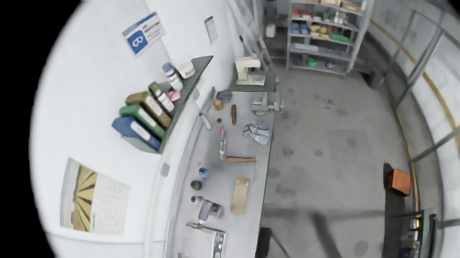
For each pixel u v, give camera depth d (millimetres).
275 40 3671
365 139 2140
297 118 2357
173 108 721
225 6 1154
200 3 753
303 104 2481
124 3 189
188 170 1111
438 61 1275
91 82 247
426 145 1994
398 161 1923
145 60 531
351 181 1871
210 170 1104
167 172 828
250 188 1034
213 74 1392
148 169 711
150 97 500
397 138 2113
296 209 1774
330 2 1366
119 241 395
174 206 928
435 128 1871
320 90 2629
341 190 1831
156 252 671
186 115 1012
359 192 1791
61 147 142
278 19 4265
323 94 2581
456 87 948
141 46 458
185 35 781
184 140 1093
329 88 2654
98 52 220
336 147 2107
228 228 915
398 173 1638
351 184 1853
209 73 1306
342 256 1431
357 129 2227
